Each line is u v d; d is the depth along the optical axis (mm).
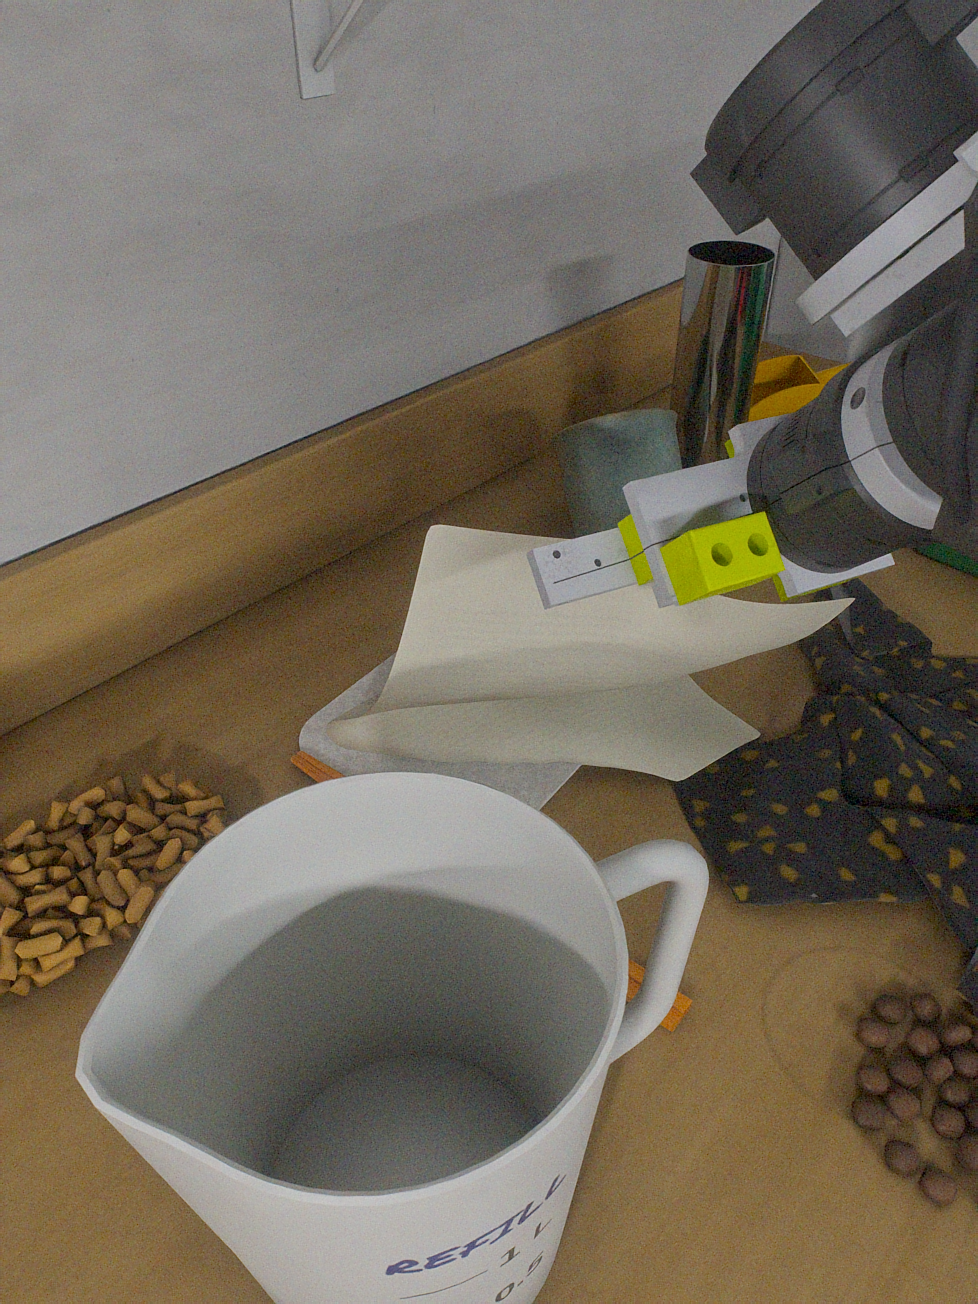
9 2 430
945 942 441
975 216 208
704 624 445
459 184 664
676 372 690
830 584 347
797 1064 396
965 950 438
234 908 309
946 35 231
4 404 501
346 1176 359
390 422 673
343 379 660
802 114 237
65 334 509
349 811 320
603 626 448
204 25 496
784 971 430
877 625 609
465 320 723
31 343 498
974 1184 360
